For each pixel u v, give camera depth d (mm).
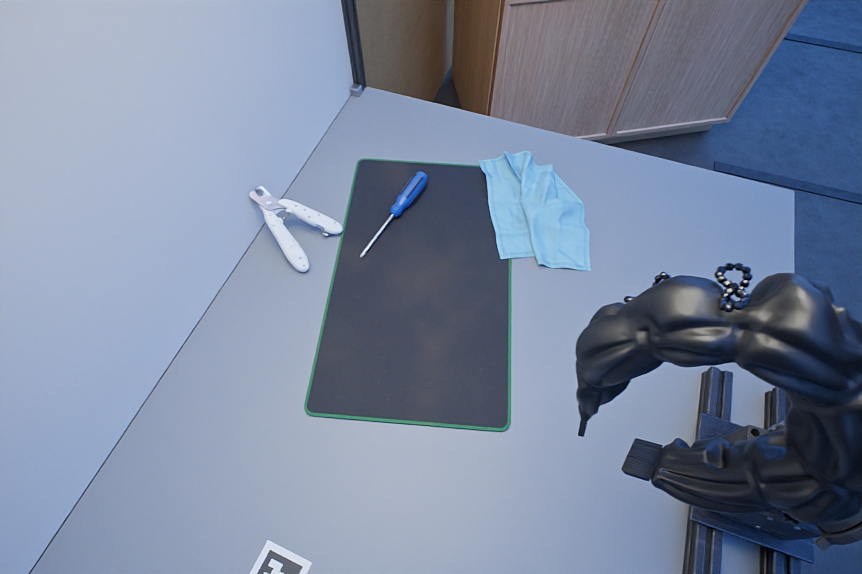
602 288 796
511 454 666
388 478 650
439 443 673
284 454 665
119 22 491
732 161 1988
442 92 2192
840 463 236
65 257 513
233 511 630
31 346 507
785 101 2168
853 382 218
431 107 1009
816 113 2130
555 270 813
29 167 451
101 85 493
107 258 564
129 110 533
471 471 655
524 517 627
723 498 302
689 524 616
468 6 1761
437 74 2109
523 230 841
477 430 682
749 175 1945
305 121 887
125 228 576
